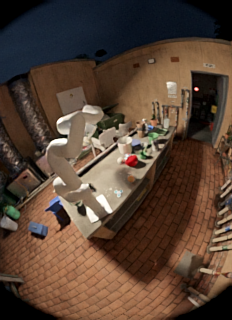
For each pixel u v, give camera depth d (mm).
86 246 946
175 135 2689
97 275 582
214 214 804
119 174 943
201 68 1009
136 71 2158
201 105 3082
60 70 2151
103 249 901
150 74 1985
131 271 601
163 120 2692
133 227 1106
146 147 1108
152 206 1295
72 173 401
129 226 1129
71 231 1147
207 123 2969
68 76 2472
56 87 2376
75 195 473
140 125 1279
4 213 1232
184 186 1390
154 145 1057
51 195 1811
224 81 846
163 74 1764
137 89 2584
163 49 1231
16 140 2133
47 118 2625
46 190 1958
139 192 1145
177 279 339
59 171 354
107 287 428
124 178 890
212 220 756
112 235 963
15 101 1397
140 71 2088
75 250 888
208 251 447
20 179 1673
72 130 324
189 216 975
